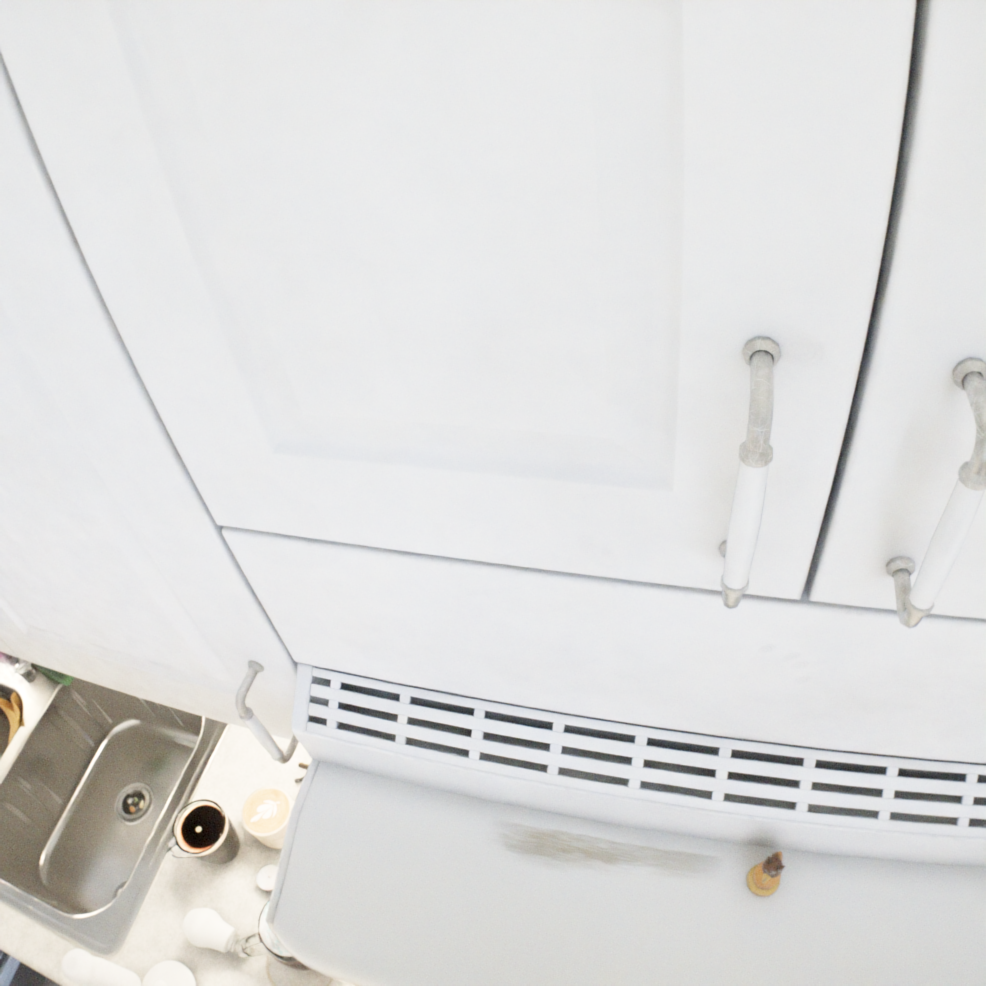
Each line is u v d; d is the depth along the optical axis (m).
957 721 0.343
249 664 0.498
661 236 0.217
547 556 0.332
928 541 0.266
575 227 0.218
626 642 0.364
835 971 0.375
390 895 0.448
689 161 0.194
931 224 0.184
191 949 0.883
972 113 0.159
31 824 1.145
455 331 0.257
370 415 0.298
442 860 0.453
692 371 0.243
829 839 0.401
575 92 0.188
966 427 0.226
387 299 0.255
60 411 0.362
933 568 0.228
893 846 0.391
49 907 0.927
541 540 0.325
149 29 0.202
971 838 0.367
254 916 0.915
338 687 0.477
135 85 0.215
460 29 0.182
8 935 0.895
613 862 0.436
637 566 0.321
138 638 0.535
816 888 0.404
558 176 0.207
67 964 0.737
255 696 0.546
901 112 0.166
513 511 0.316
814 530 0.278
